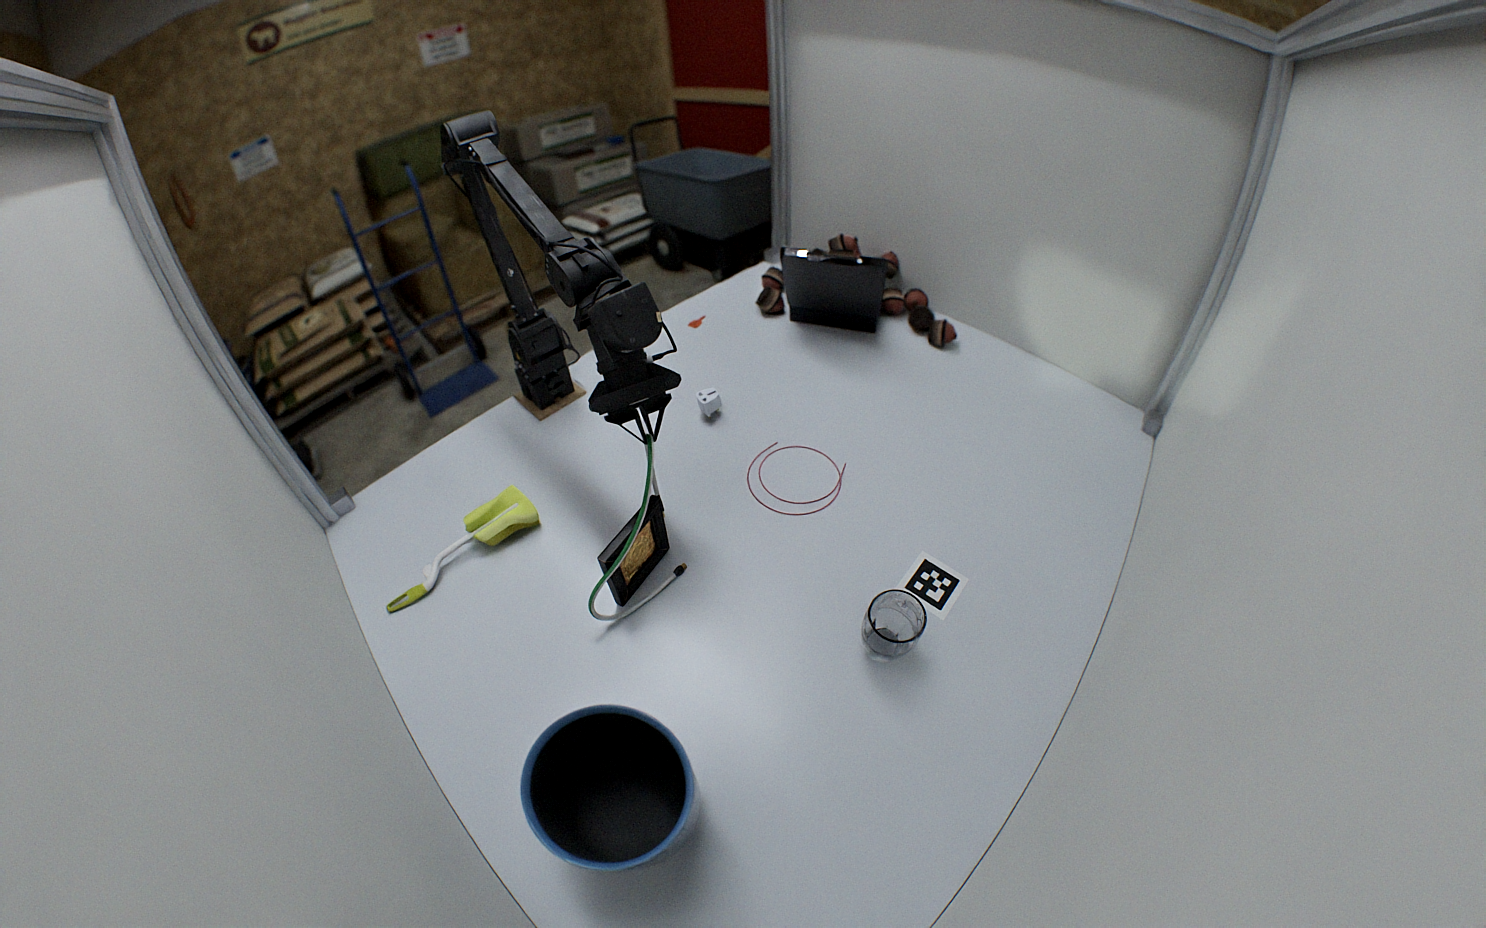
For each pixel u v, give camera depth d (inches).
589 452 36.62
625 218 123.62
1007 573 26.24
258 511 20.90
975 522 29.15
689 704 23.15
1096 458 31.60
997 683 21.71
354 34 88.13
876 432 35.70
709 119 124.61
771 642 25.23
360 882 8.92
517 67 123.40
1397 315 4.64
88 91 8.69
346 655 21.41
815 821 18.39
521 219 25.72
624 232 125.53
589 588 28.46
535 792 15.71
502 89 124.62
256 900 5.23
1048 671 21.53
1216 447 17.30
